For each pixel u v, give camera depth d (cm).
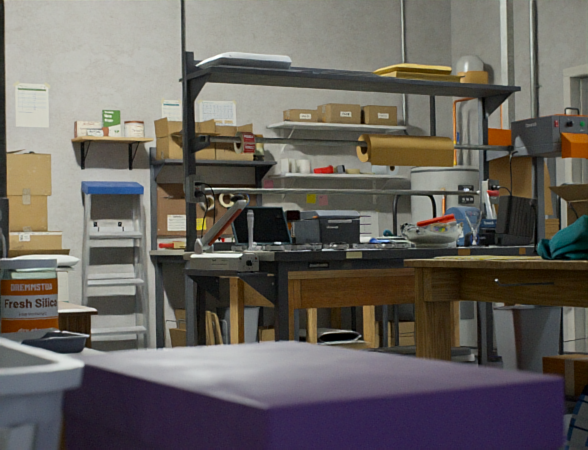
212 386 61.5
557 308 555.5
